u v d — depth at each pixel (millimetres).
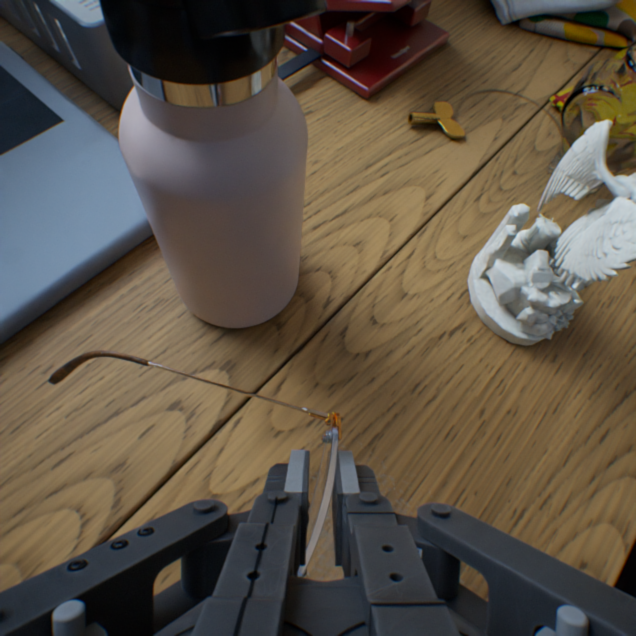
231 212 157
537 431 238
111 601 85
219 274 192
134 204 259
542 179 323
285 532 93
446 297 270
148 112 140
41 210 251
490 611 94
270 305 232
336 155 313
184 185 147
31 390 221
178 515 108
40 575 84
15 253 237
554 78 381
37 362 228
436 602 69
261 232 174
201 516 108
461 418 237
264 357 241
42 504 199
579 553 212
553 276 244
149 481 208
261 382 236
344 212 291
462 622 77
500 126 345
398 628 64
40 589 80
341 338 251
